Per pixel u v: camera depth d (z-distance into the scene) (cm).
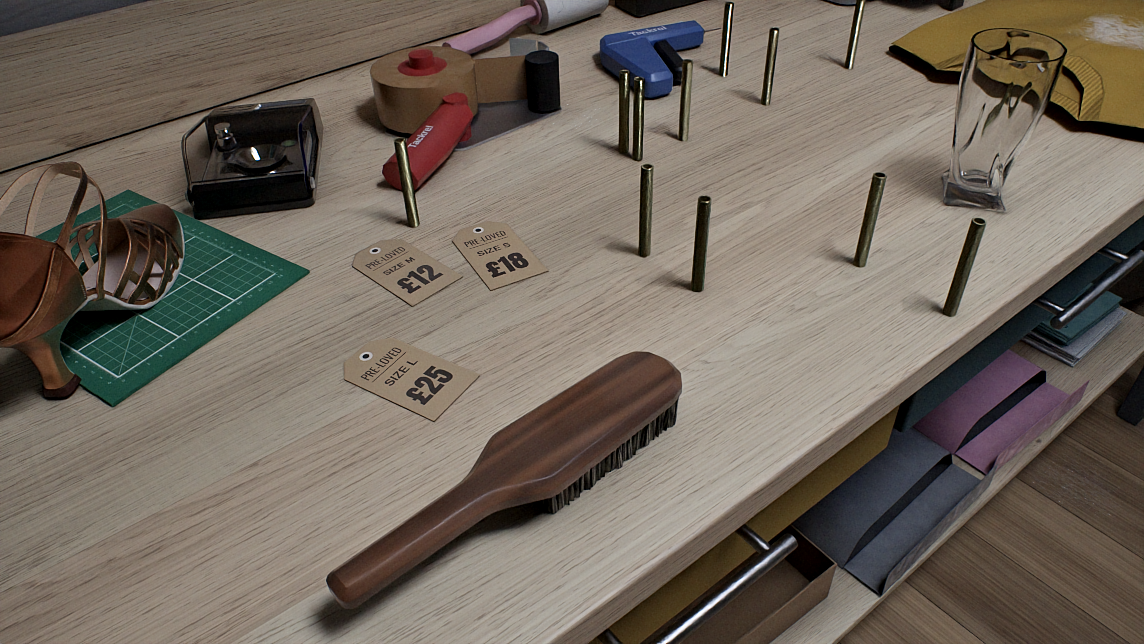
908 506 131.8
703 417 54.6
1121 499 159.1
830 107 88.2
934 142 82.0
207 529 48.6
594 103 90.0
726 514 49.0
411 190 70.1
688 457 52.0
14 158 81.1
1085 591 144.3
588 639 45.5
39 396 57.3
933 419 142.5
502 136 84.7
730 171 78.5
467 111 81.4
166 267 65.2
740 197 75.0
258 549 47.4
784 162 79.6
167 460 52.7
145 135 86.7
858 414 54.8
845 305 63.0
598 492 50.1
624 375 51.9
